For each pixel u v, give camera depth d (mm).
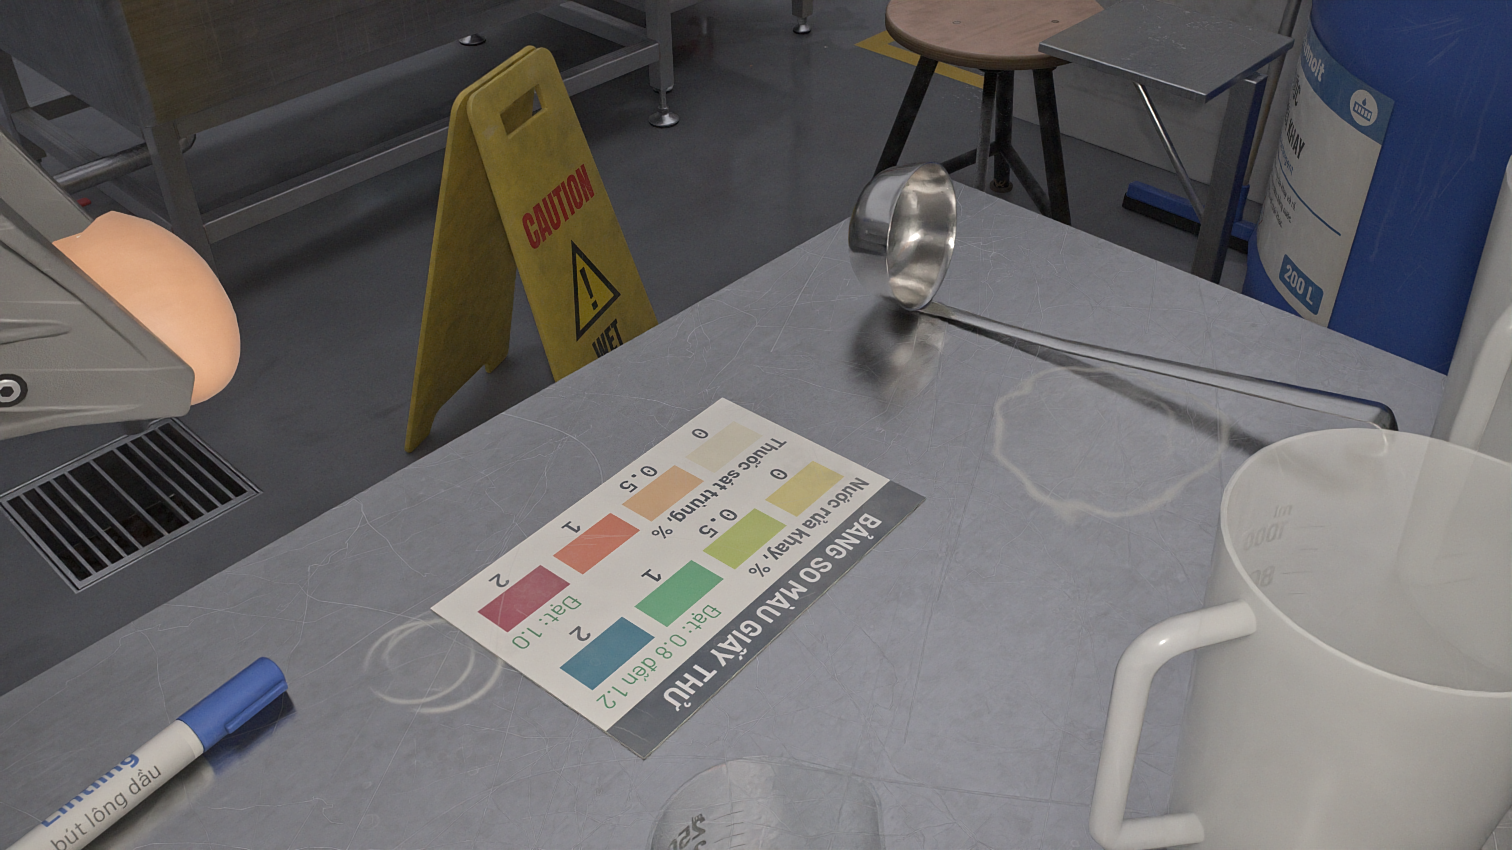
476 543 626
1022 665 563
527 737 535
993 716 542
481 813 507
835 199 2752
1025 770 520
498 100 1756
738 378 728
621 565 611
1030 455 673
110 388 296
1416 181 1172
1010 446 679
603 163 2889
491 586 601
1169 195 2636
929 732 535
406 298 2466
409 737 535
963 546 621
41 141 2595
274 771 523
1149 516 636
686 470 665
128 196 2378
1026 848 492
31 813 507
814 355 744
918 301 779
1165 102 2768
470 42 3410
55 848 480
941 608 590
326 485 2046
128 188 2397
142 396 301
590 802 510
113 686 557
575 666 563
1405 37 1140
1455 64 1104
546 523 636
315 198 2431
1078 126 2945
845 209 2718
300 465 2085
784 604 591
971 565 611
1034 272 812
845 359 741
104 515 2004
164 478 2067
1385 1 1154
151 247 312
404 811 507
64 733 538
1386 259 1226
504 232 2048
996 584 601
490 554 620
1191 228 2621
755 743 532
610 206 1990
